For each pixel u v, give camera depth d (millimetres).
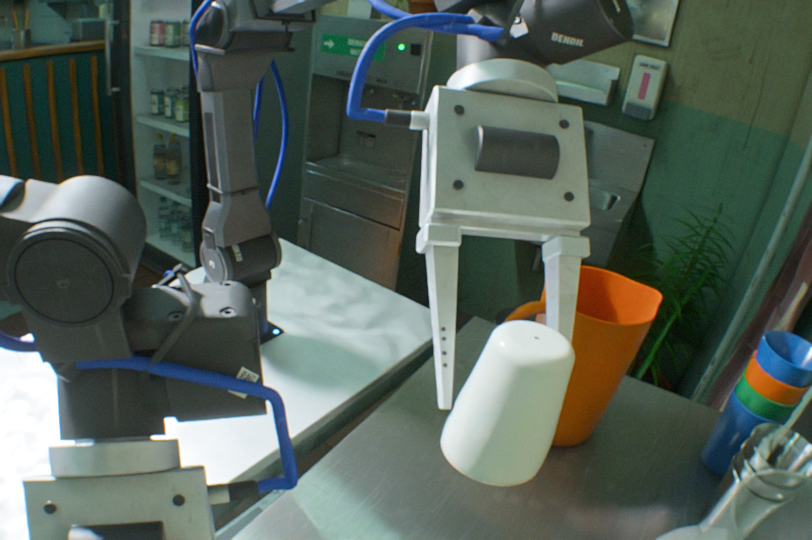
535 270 1751
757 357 486
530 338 238
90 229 188
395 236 1801
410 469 517
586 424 549
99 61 2081
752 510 402
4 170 1876
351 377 631
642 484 519
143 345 223
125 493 214
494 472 241
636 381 691
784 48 1287
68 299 193
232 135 552
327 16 1618
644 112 1503
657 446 575
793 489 377
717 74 1428
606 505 491
